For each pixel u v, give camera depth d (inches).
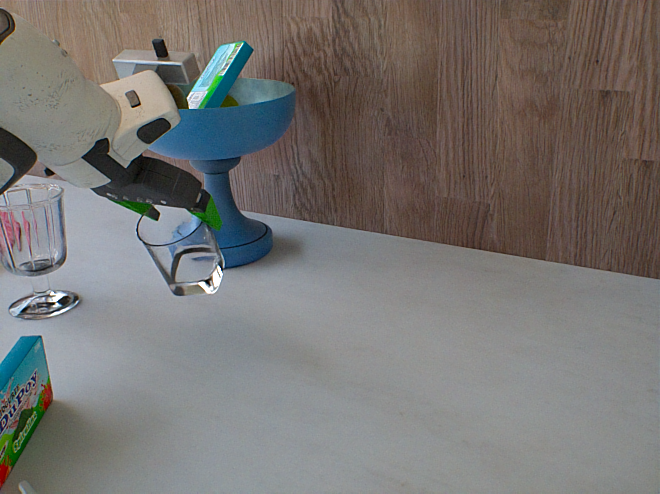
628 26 36.23
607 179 39.13
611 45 36.88
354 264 42.64
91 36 53.76
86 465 26.49
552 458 26.07
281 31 45.84
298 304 37.99
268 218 50.54
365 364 32.28
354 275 41.19
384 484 25.03
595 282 39.43
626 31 36.35
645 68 36.48
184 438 27.75
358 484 25.06
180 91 39.96
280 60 46.57
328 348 33.68
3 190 24.62
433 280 40.26
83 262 44.16
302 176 48.72
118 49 52.91
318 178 48.14
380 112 44.34
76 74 24.45
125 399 30.32
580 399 29.37
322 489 24.89
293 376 31.54
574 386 30.24
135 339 35.05
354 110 45.16
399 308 37.23
